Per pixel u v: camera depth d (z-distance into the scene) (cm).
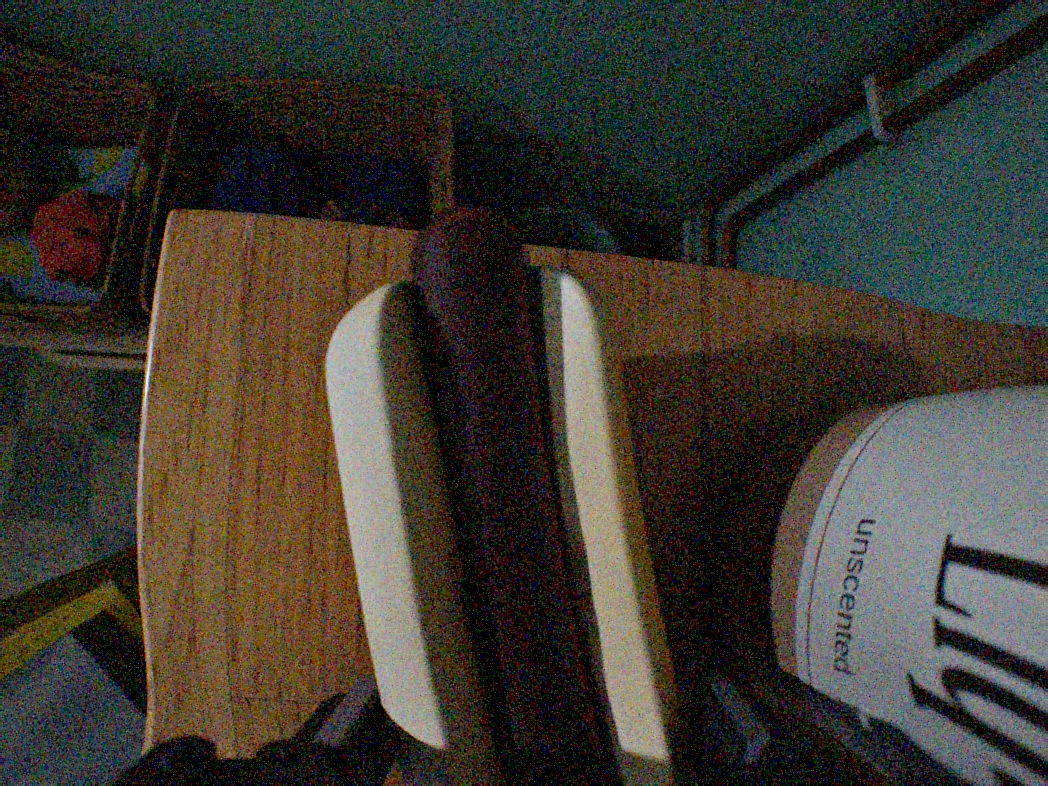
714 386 16.5
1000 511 7.9
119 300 57.9
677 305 16.5
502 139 85.2
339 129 69.8
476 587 11.0
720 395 16.5
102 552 88.7
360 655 13.6
